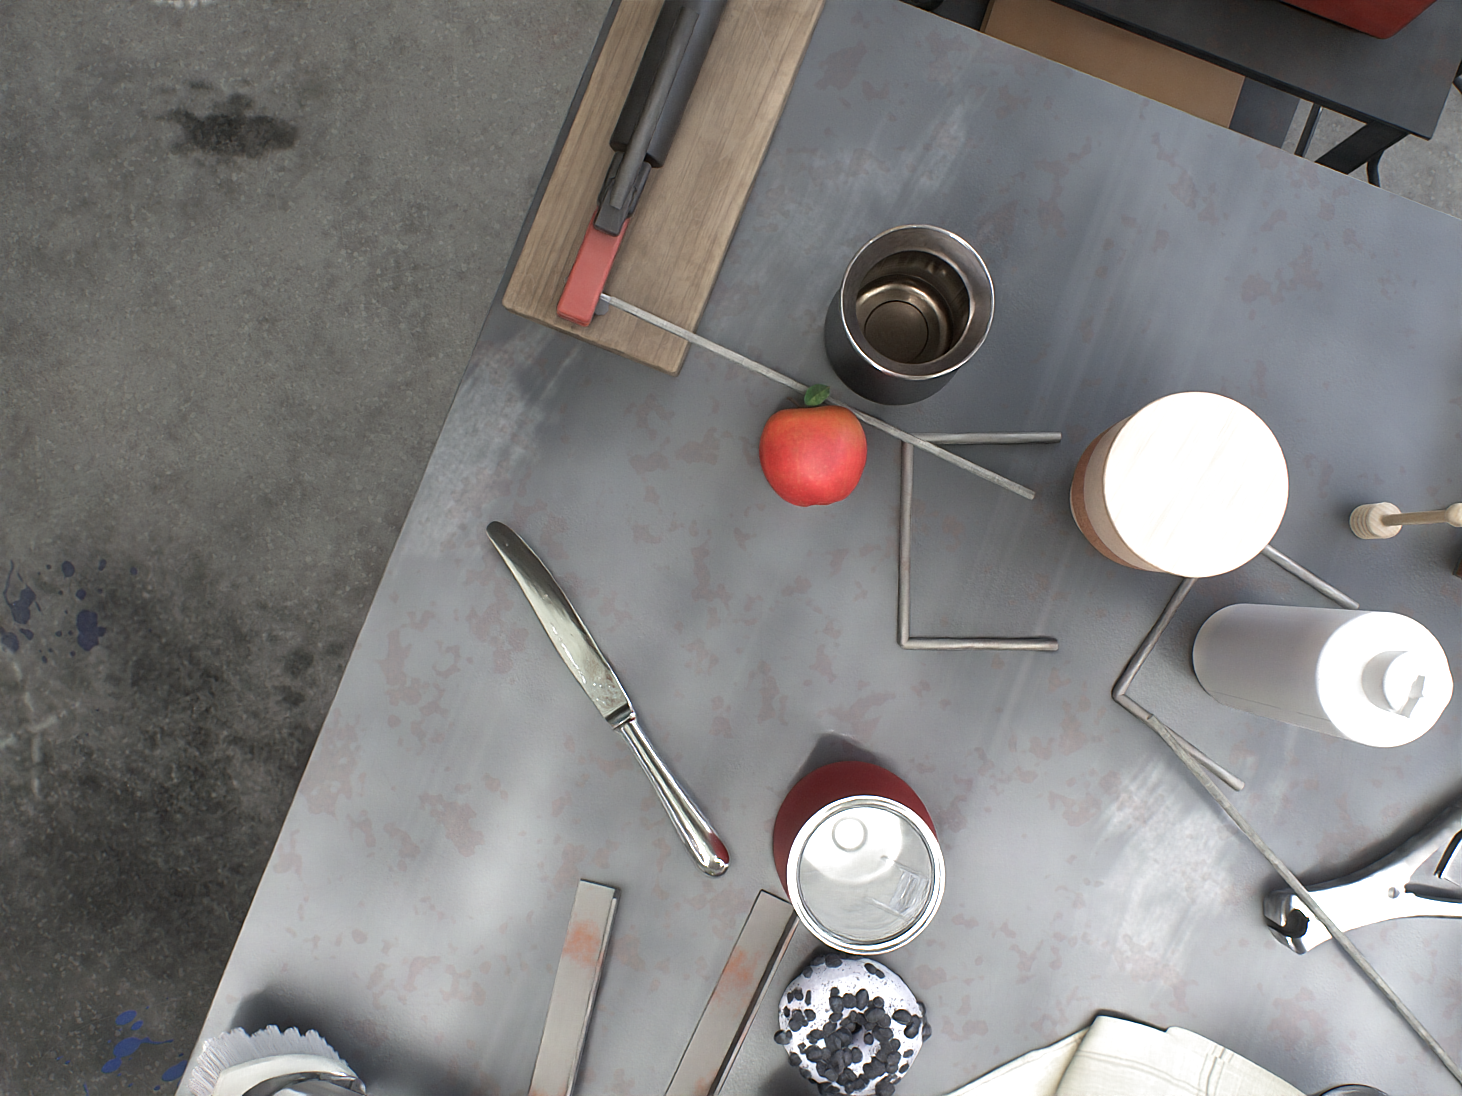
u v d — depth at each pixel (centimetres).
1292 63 124.5
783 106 82.2
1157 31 124.6
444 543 82.3
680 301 80.7
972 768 81.9
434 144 169.1
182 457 167.6
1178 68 155.7
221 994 81.3
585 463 82.5
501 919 81.5
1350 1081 81.3
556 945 81.5
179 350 168.1
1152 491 68.8
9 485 167.5
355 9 169.7
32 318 168.2
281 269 168.5
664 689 82.1
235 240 168.6
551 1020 81.0
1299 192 83.2
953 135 83.3
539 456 82.5
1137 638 82.2
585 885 81.3
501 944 81.5
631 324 80.6
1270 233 83.1
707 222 80.9
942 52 83.5
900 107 83.4
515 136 169.2
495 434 82.6
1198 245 83.1
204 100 169.2
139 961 165.4
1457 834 80.9
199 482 167.5
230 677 166.7
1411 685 60.9
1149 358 82.8
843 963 79.3
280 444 167.7
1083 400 82.7
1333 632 64.4
